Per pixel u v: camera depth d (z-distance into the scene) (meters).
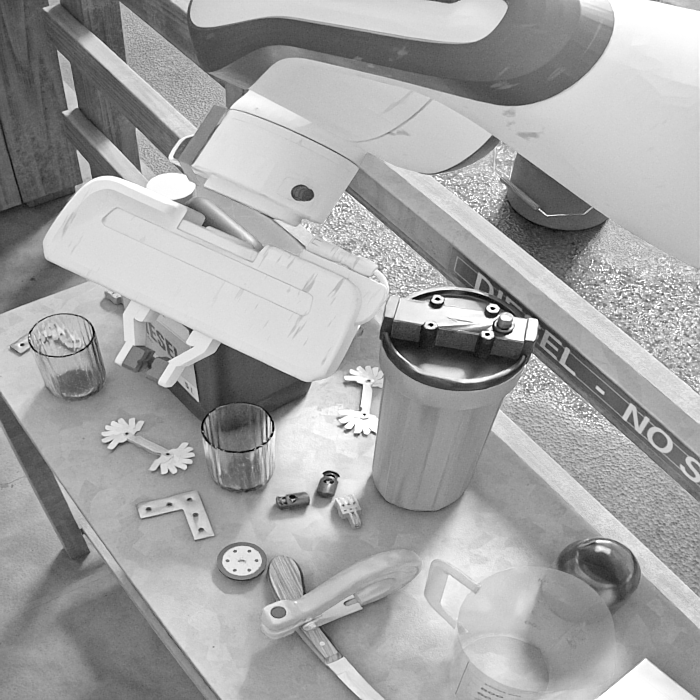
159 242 0.601
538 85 0.329
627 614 0.918
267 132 0.562
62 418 1.019
